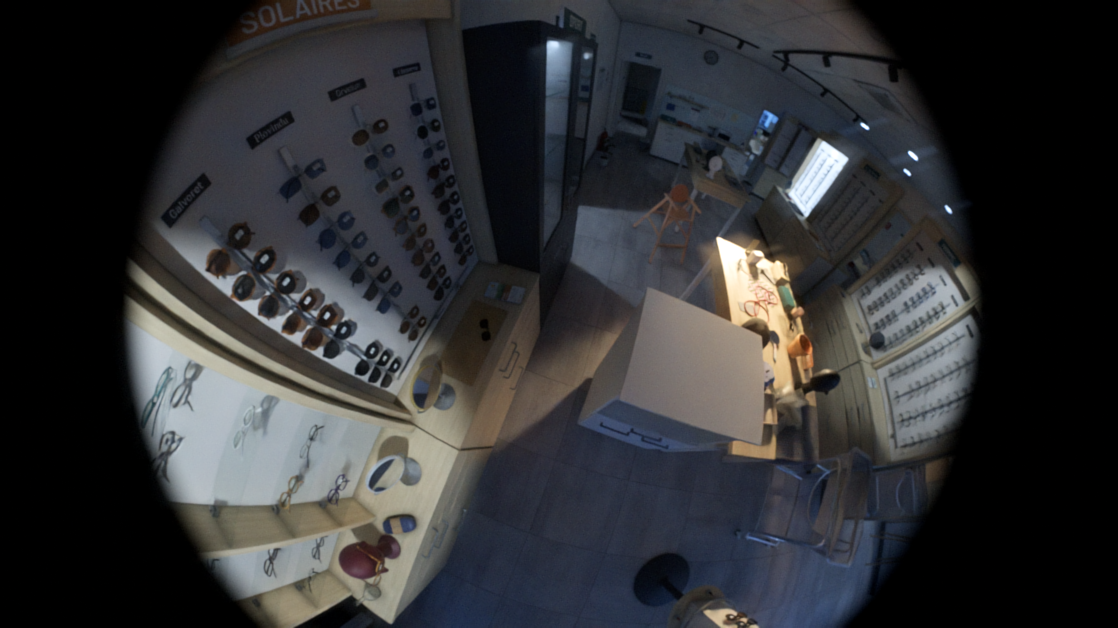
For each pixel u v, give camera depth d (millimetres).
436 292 1003
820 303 1718
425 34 391
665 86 3405
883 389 814
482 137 749
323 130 315
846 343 1253
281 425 363
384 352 757
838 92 1004
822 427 1263
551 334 2071
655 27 2423
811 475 1210
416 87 497
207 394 157
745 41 1420
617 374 892
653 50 2850
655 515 1272
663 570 996
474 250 1293
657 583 936
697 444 926
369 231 591
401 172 584
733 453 771
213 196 131
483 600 883
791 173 3412
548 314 2179
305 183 325
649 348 763
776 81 2152
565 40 540
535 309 1527
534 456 1530
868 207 1130
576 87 839
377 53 313
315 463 474
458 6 328
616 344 1261
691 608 539
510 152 780
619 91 3987
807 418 807
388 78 394
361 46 262
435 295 1001
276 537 189
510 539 1183
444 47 437
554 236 1417
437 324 1138
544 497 1369
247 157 172
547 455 1538
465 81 549
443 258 1036
